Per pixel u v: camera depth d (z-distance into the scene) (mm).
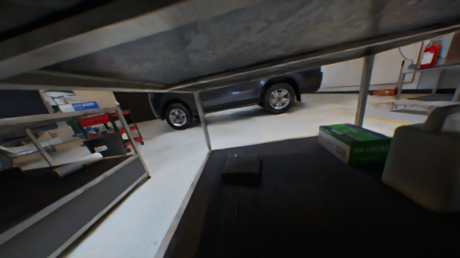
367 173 487
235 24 154
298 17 167
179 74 350
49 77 184
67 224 725
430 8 227
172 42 167
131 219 874
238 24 155
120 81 291
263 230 361
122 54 173
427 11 239
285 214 395
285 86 2926
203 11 98
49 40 101
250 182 561
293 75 2807
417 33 364
